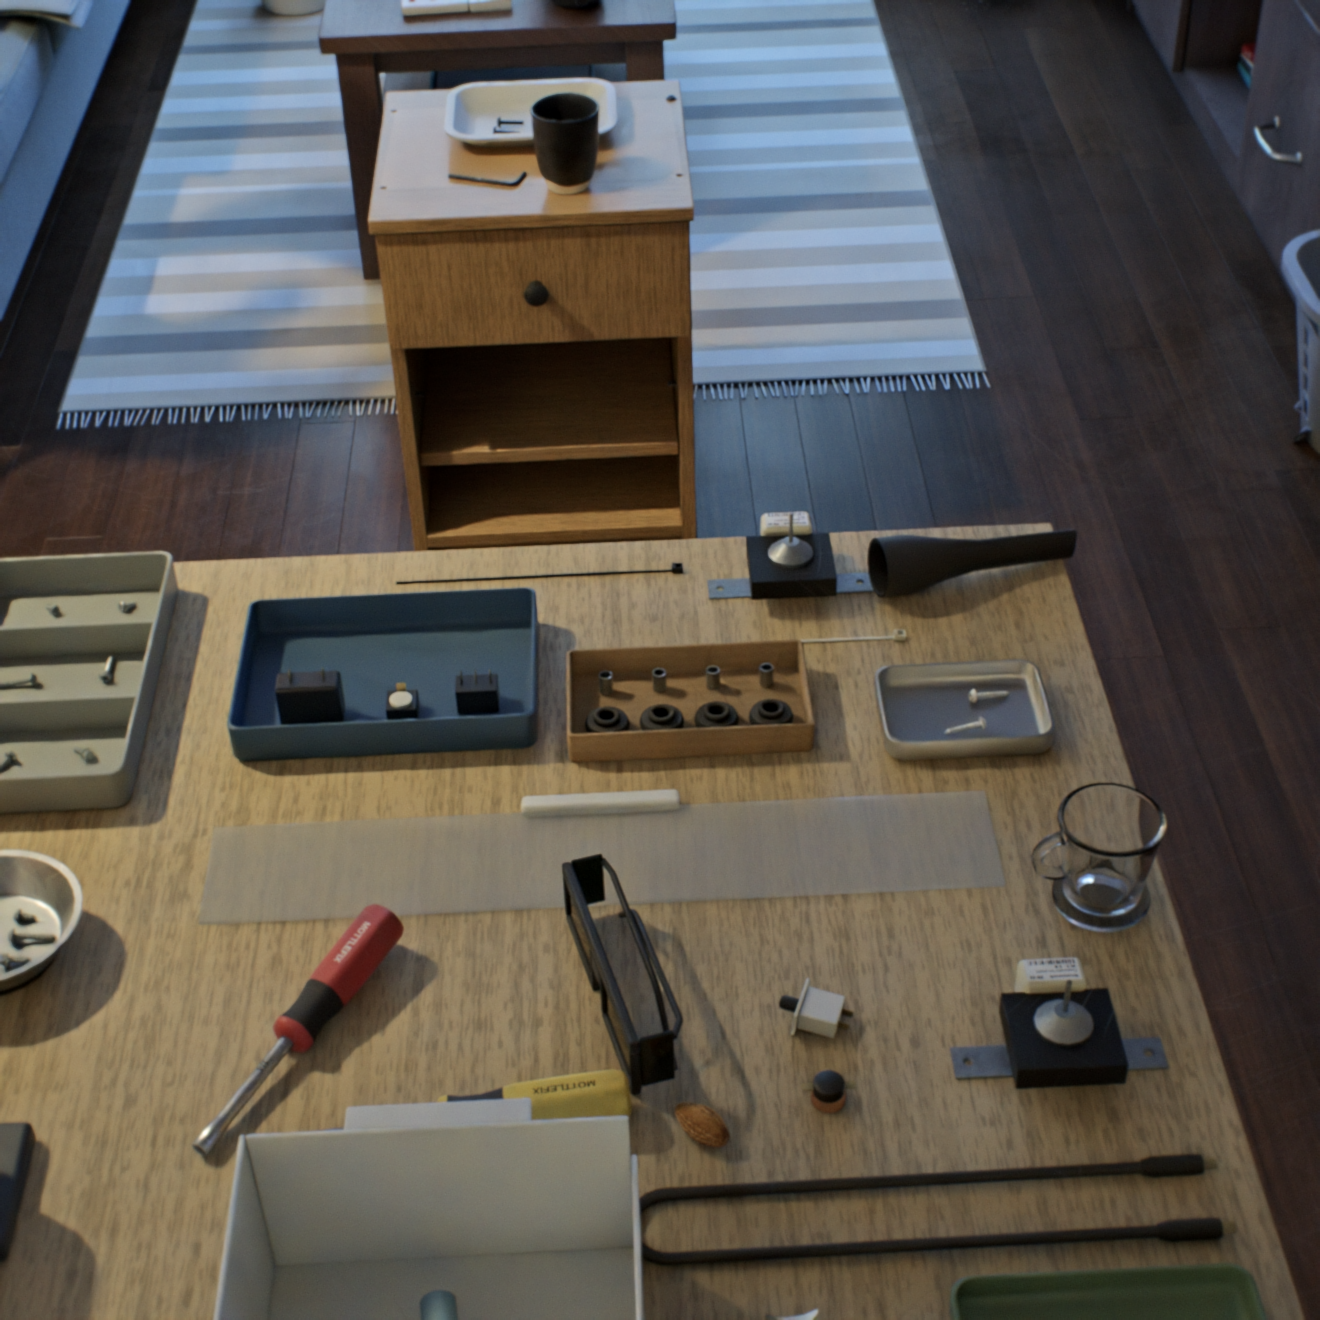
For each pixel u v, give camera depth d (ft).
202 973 4.085
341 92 10.893
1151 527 9.629
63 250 11.979
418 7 10.779
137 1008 4.019
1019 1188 3.646
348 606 4.865
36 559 4.987
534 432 9.236
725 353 10.877
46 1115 3.825
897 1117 3.772
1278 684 8.746
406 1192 3.438
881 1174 3.676
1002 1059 3.862
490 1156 3.390
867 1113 3.780
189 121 13.222
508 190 8.448
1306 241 9.915
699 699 4.669
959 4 14.404
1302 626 9.040
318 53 13.991
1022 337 10.963
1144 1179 3.654
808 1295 3.491
